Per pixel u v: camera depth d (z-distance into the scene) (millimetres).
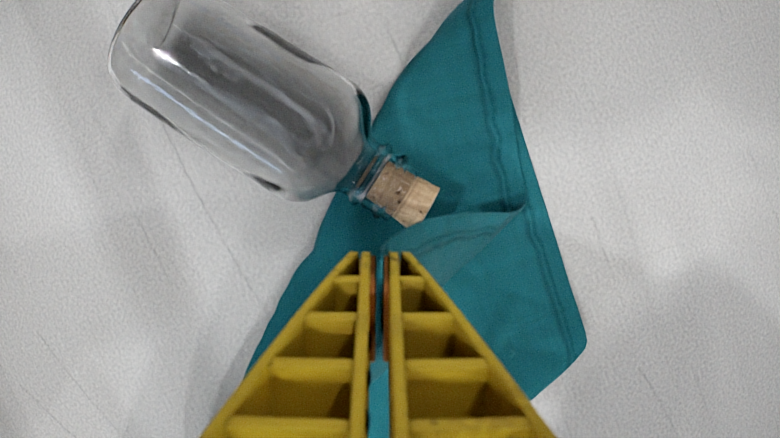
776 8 187
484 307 195
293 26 186
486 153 187
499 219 169
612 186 193
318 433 71
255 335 197
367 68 188
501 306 195
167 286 195
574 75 189
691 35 188
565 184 193
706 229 196
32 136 188
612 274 197
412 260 116
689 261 197
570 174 193
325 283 106
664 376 201
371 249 190
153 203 192
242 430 70
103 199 191
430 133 184
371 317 107
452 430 71
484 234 170
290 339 90
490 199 190
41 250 193
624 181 193
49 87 186
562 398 201
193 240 193
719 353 201
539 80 189
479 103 179
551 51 188
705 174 193
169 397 199
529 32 187
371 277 110
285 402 86
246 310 196
